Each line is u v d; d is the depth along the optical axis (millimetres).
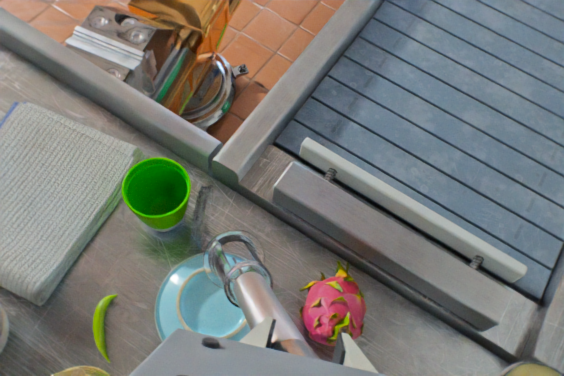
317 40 814
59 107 775
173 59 1509
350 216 666
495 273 689
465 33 885
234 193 738
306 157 734
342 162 707
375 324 674
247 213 726
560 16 922
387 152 768
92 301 656
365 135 777
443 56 859
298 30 2044
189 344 173
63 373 549
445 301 651
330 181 735
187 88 1625
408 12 900
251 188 719
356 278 699
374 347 661
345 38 825
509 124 809
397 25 880
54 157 721
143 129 762
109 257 682
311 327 601
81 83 763
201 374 149
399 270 657
